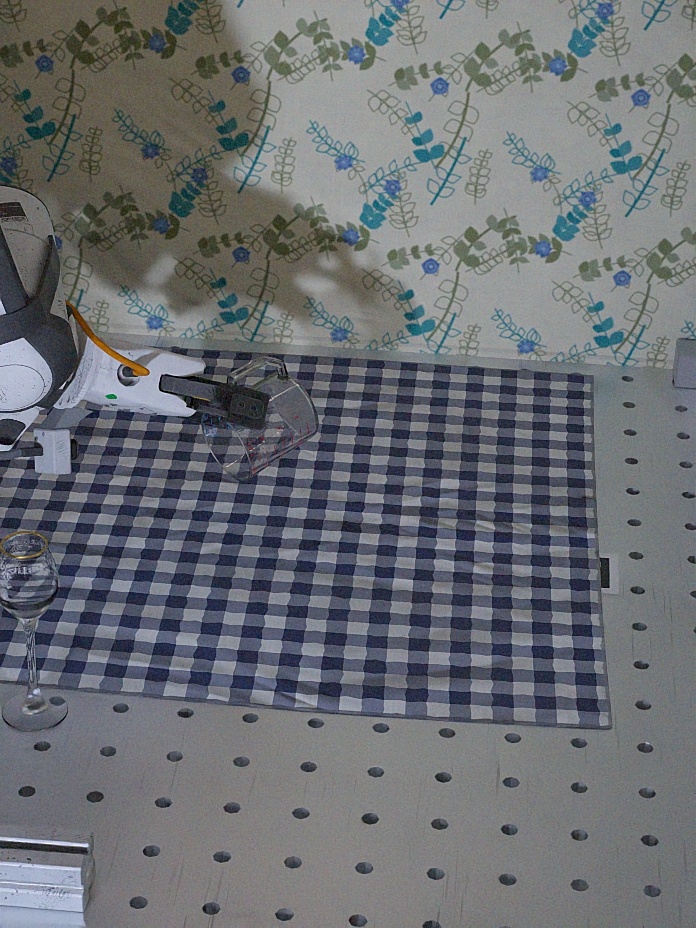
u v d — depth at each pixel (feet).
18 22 6.482
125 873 4.814
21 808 4.993
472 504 6.174
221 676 5.444
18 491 6.170
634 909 4.757
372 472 6.310
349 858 4.876
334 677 5.453
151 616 5.659
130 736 5.232
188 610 5.687
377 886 4.799
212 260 6.849
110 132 6.646
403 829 4.966
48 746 5.211
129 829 4.941
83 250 6.871
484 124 6.523
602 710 5.365
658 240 6.674
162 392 5.584
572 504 6.188
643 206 6.618
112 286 6.930
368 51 6.432
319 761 5.169
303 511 6.118
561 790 5.100
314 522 6.071
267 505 6.140
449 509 6.148
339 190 6.681
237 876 4.815
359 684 5.431
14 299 4.819
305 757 5.181
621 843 4.944
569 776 5.145
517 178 6.607
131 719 5.289
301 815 5.037
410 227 6.726
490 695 5.406
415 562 5.911
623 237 6.679
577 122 6.493
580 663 5.531
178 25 6.442
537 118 6.497
